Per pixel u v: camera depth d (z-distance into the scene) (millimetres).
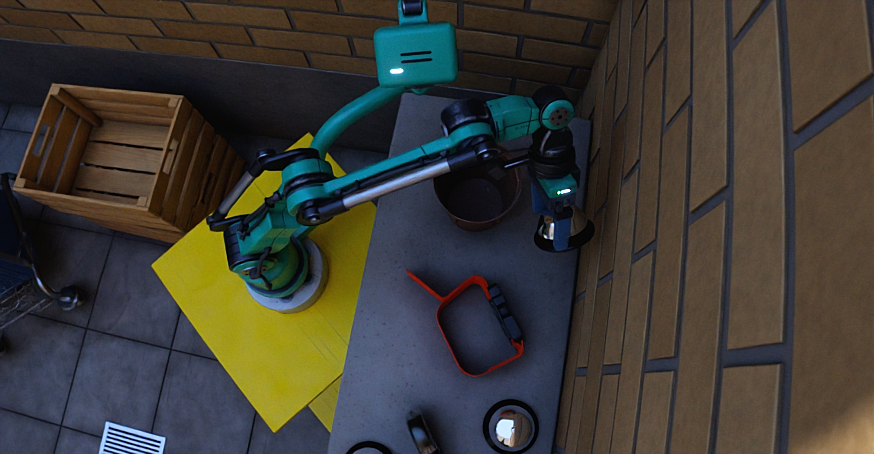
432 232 895
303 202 614
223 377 1505
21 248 1377
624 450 478
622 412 507
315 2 994
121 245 1616
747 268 315
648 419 435
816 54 266
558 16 923
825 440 212
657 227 512
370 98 732
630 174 646
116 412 1483
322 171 630
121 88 1504
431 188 915
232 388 1497
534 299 862
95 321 1555
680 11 518
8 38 1297
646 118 596
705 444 324
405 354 845
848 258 219
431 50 597
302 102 1419
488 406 821
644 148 589
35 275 1391
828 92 251
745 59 355
